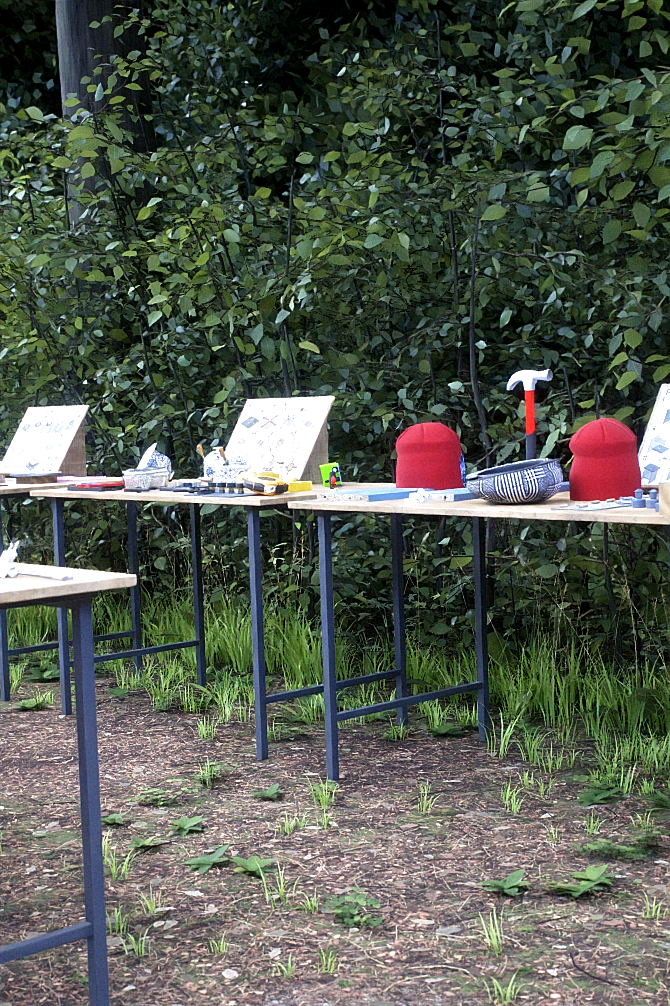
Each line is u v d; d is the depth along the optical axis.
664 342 5.265
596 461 3.776
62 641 5.162
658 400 4.052
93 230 7.596
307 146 10.451
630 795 3.908
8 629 6.952
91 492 4.945
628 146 4.789
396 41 10.004
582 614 4.830
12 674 5.913
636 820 3.681
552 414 5.859
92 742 2.532
